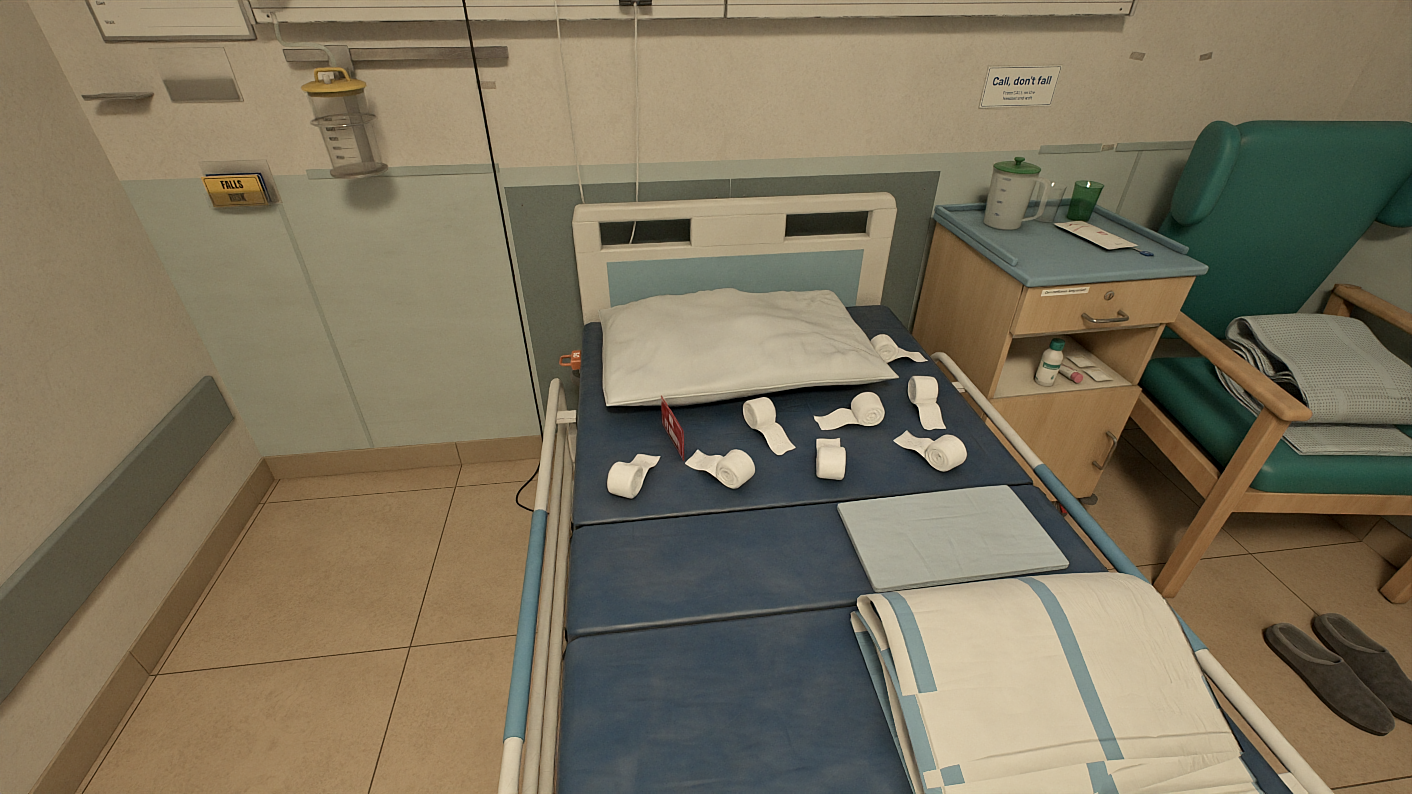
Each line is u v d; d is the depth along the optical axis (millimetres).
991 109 1744
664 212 1632
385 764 1370
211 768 1363
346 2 1363
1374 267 1820
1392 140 1572
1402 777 1349
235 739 1414
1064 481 1846
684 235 1830
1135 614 823
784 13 1482
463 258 1788
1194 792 737
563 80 1568
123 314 1548
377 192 1659
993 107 1738
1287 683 1524
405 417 2060
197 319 1788
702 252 1707
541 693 1022
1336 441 1519
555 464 1490
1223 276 1847
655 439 1289
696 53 1572
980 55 1661
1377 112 1786
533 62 1538
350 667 1559
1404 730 1431
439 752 1391
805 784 746
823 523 1094
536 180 1694
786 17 1488
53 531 1323
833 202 1676
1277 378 1584
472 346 1947
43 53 1381
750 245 1714
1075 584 850
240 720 1450
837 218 1861
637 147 1586
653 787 743
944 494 1136
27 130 1331
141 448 1547
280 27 1434
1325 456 1499
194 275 1719
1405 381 1499
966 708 749
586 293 1731
